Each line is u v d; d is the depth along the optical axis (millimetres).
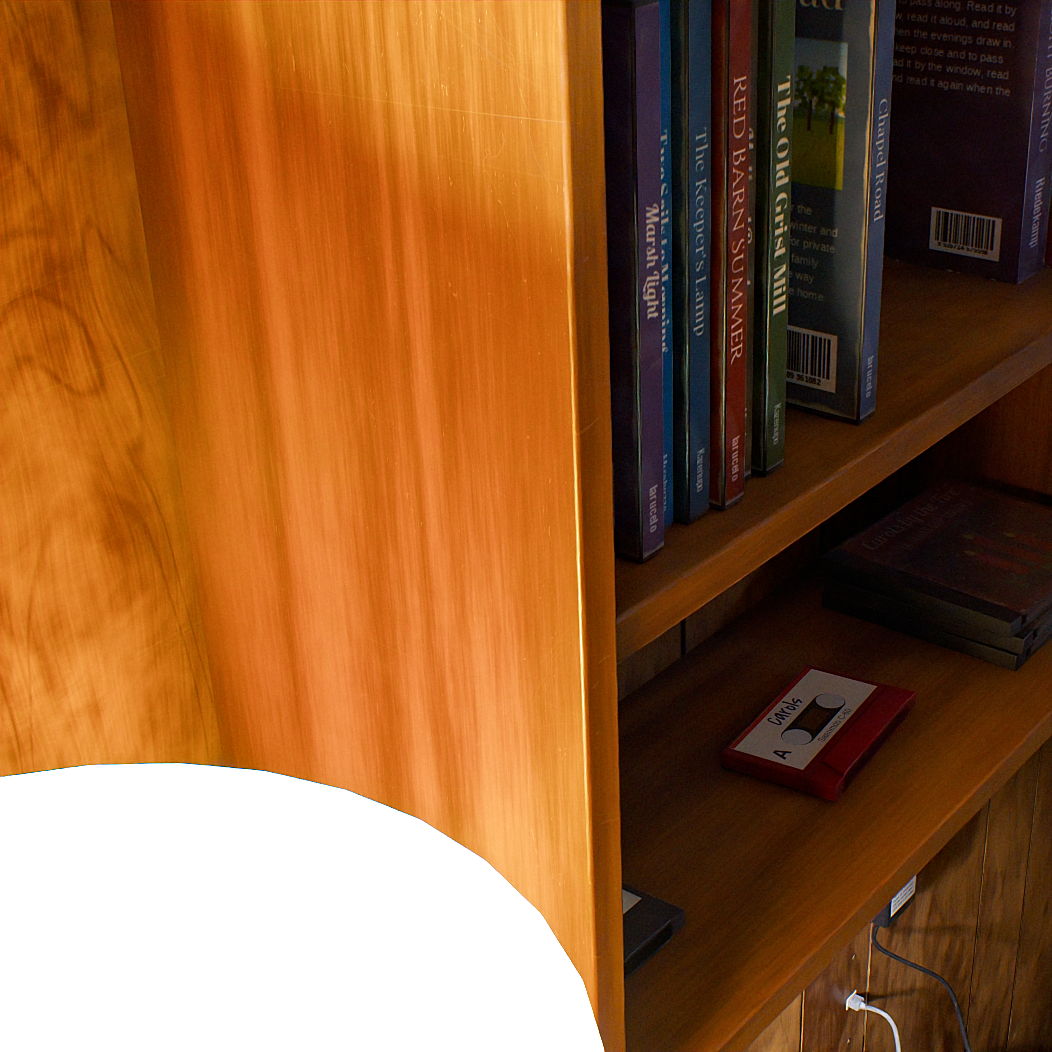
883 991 1363
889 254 866
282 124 539
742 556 609
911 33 812
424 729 610
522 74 467
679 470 605
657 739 904
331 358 566
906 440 687
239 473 625
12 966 496
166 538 654
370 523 586
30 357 585
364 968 490
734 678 954
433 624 584
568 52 457
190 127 569
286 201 551
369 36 500
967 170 820
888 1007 1381
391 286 534
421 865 444
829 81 635
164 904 492
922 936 1397
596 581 534
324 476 593
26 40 551
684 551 597
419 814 632
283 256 563
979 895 1478
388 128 509
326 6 506
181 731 688
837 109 637
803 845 819
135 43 571
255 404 603
